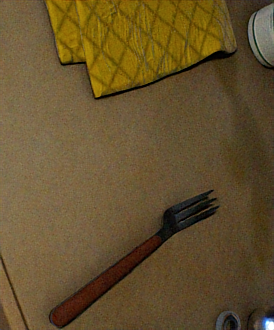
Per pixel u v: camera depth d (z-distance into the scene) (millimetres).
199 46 533
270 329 514
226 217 545
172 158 502
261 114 613
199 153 530
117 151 457
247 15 620
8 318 369
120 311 436
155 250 472
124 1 473
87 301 397
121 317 436
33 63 410
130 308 444
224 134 561
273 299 582
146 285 459
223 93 569
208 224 525
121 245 446
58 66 426
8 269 374
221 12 566
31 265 386
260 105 614
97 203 435
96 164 439
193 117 531
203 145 535
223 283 529
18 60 401
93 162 437
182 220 500
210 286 515
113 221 444
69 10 434
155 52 489
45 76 416
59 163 414
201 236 516
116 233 444
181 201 503
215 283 521
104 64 445
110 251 437
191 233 507
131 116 473
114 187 449
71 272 409
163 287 473
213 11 553
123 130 464
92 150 438
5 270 373
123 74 460
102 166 443
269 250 589
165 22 505
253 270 565
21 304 377
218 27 545
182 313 484
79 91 437
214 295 517
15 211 383
